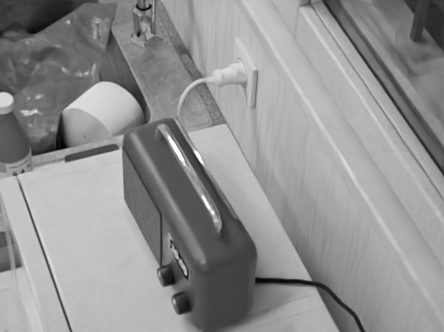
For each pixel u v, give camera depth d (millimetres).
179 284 1374
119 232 1509
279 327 1413
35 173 1576
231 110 1937
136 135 1423
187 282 1336
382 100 1407
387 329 1501
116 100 1992
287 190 1756
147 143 1413
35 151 2008
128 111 1996
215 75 1779
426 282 1336
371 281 1514
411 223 1399
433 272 1347
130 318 1413
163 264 1420
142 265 1472
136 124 2010
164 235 1372
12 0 2222
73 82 2069
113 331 1398
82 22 2145
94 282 1449
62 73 2092
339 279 1630
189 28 2062
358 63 1454
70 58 2094
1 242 1801
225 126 1658
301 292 1453
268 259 1488
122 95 2005
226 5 1821
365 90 1419
